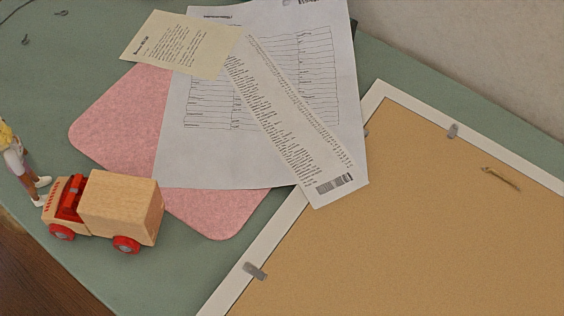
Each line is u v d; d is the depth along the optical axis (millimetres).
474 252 420
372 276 403
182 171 470
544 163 506
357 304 389
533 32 475
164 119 505
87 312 1141
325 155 468
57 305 1143
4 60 548
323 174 455
